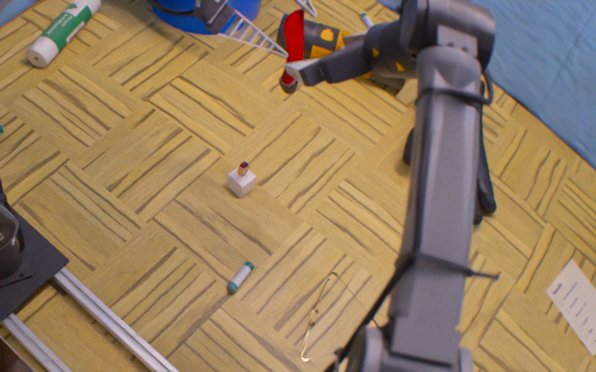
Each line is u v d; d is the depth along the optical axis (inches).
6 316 35.64
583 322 33.97
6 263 35.16
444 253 15.96
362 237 37.80
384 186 39.40
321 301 36.06
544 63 38.28
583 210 37.86
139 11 47.62
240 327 35.64
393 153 40.57
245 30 28.95
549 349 33.44
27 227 38.02
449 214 16.13
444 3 16.82
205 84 43.81
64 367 34.26
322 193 39.35
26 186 40.61
